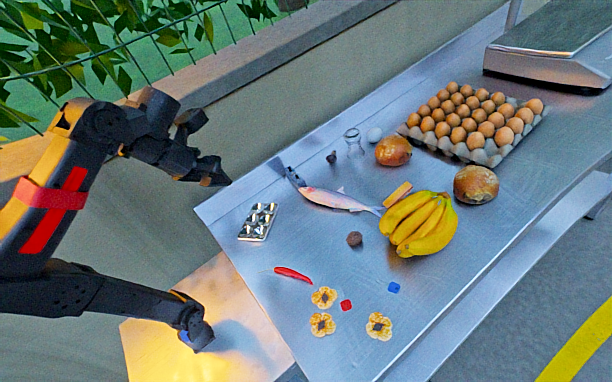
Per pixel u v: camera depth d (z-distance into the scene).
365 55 1.024
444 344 1.104
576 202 1.364
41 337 0.839
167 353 0.750
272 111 0.916
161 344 0.770
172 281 0.990
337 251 0.751
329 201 0.833
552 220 1.330
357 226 0.788
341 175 0.931
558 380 1.196
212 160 0.576
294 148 0.967
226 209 0.924
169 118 0.532
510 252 1.276
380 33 1.018
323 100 1.008
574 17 1.015
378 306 0.639
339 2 0.951
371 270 0.697
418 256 0.694
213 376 0.689
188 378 0.699
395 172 0.888
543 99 0.954
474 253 0.669
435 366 1.065
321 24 0.867
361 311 0.640
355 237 0.731
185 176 0.600
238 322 0.763
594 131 0.824
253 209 0.908
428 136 0.911
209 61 0.860
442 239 0.650
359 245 0.749
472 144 0.831
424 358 1.089
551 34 0.988
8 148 0.733
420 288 0.644
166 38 1.133
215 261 0.909
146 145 0.512
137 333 0.806
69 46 1.011
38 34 0.948
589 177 1.435
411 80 1.142
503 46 1.015
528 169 0.787
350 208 0.819
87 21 1.055
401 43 1.093
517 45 0.996
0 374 0.839
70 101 0.459
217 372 0.693
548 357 1.240
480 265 0.648
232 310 0.789
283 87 0.901
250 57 0.809
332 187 0.905
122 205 0.789
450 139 0.885
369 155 0.964
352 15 0.911
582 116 0.869
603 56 0.911
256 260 0.789
